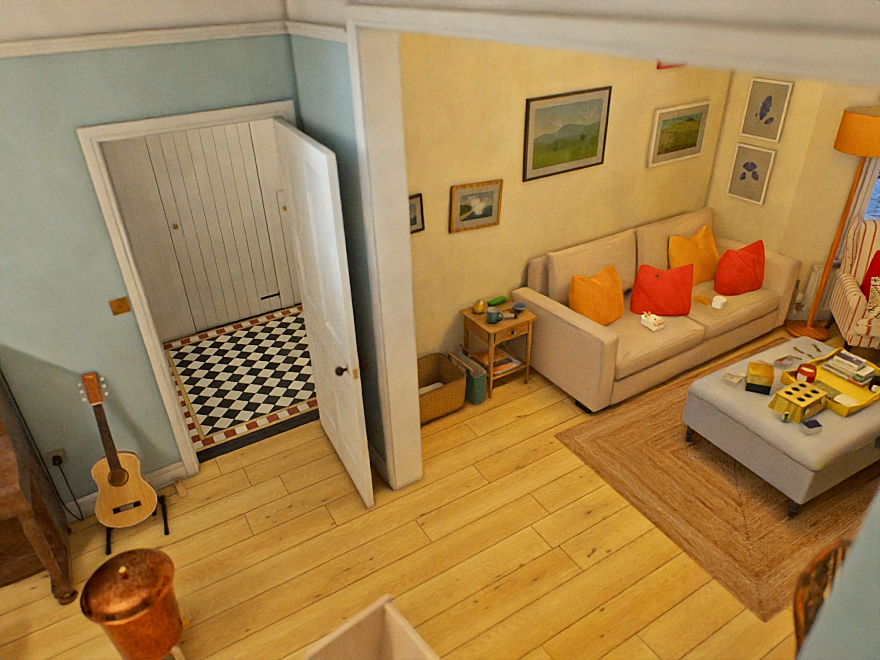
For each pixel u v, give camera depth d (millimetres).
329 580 3090
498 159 3975
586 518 3383
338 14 2464
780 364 3697
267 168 4983
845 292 4379
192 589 3069
